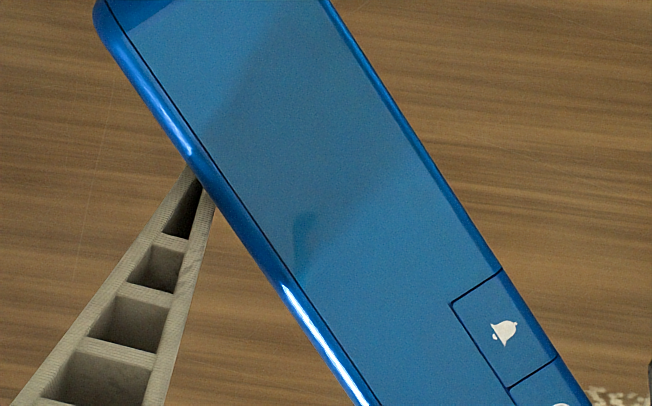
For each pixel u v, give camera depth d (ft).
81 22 1.787
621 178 1.792
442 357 0.556
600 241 1.800
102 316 0.504
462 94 1.786
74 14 1.786
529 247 1.802
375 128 0.534
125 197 1.805
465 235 0.546
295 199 0.538
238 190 0.536
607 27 1.776
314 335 0.553
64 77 1.793
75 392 0.502
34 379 0.470
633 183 1.793
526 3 1.775
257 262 0.548
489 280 0.550
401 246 0.545
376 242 0.544
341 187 0.538
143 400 0.477
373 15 1.779
